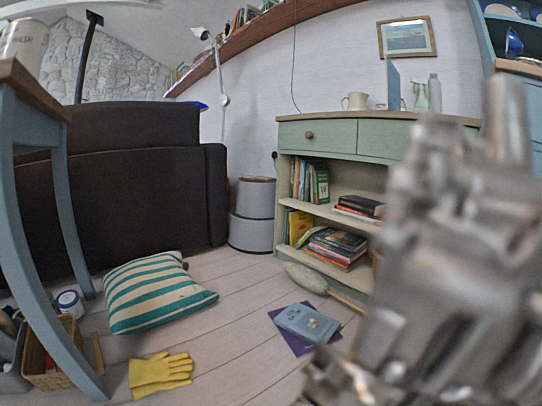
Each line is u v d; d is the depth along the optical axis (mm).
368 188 981
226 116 1940
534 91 149
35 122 248
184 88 2675
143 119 803
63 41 1427
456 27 447
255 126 1625
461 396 67
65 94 1856
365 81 900
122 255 840
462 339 75
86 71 1959
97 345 429
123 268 722
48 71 1470
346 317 708
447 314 87
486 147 93
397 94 646
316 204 993
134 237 871
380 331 122
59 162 473
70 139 588
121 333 483
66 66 1674
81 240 684
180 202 1005
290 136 950
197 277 934
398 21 639
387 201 114
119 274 674
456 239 74
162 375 406
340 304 786
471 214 75
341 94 1024
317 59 1079
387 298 123
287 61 1256
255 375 471
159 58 2609
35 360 220
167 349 514
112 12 1430
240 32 1248
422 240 88
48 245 563
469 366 75
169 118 890
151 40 2122
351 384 124
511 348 51
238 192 1244
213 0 1339
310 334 596
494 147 87
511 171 68
